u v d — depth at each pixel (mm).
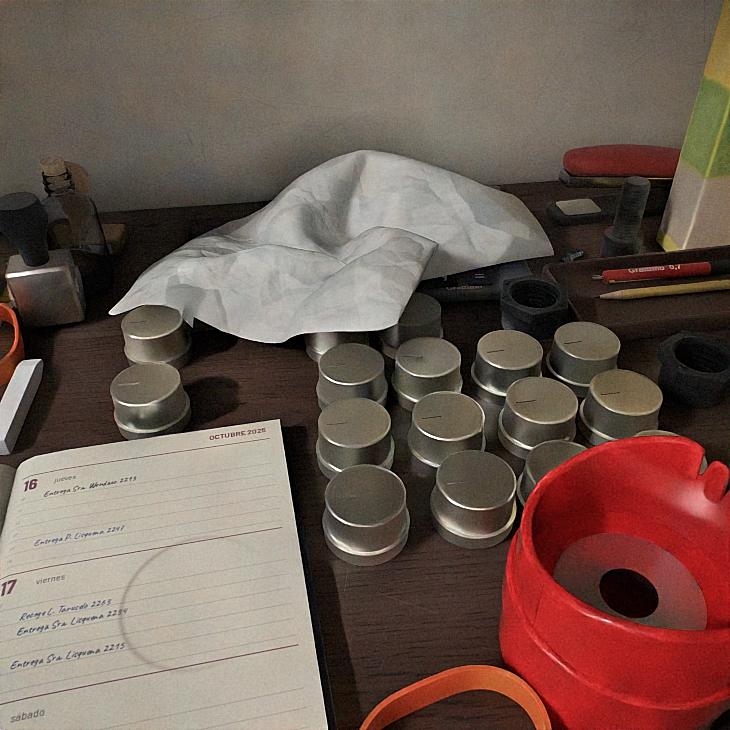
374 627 326
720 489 288
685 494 301
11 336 501
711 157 508
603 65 626
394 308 422
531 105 640
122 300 502
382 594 339
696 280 541
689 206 540
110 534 351
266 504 365
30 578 333
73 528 355
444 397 403
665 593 290
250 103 606
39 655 303
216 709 285
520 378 426
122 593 326
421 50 598
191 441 401
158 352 457
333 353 435
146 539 349
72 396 451
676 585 293
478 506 342
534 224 552
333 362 428
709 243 555
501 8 585
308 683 293
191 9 555
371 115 627
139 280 517
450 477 357
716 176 517
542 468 361
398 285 436
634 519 320
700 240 551
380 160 567
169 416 414
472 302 527
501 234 536
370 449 377
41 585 330
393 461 405
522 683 288
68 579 332
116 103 592
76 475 382
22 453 413
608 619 235
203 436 404
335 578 346
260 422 412
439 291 517
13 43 554
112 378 464
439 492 353
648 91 647
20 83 573
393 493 349
